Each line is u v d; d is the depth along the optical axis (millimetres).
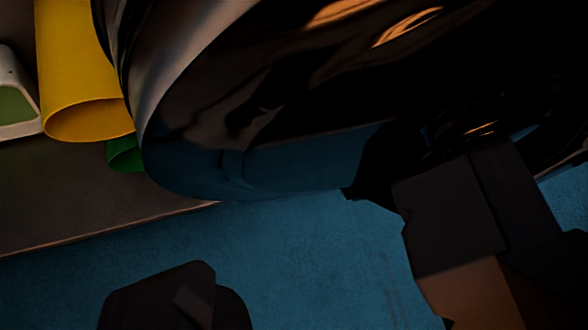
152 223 579
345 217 606
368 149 204
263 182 208
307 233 596
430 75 144
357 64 123
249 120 144
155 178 183
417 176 63
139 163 549
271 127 148
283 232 593
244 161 172
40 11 399
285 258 586
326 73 124
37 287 549
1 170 553
